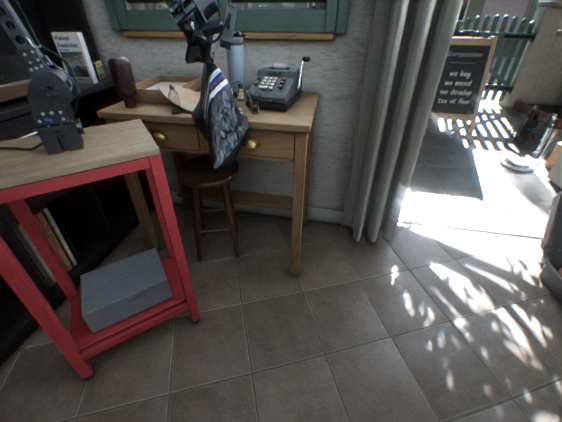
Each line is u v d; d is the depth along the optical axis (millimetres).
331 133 1466
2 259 673
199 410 918
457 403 934
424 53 1169
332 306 1252
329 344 1106
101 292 993
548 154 2634
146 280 1040
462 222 1750
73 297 1100
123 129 885
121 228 1573
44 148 758
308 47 1274
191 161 1381
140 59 1461
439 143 2856
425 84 1136
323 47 1262
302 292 1319
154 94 1173
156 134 1103
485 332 1145
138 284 1024
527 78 3727
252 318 1202
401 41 1165
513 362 1045
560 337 1125
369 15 1164
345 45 1240
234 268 1440
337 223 1751
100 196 1849
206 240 1617
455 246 1576
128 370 1022
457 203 1939
